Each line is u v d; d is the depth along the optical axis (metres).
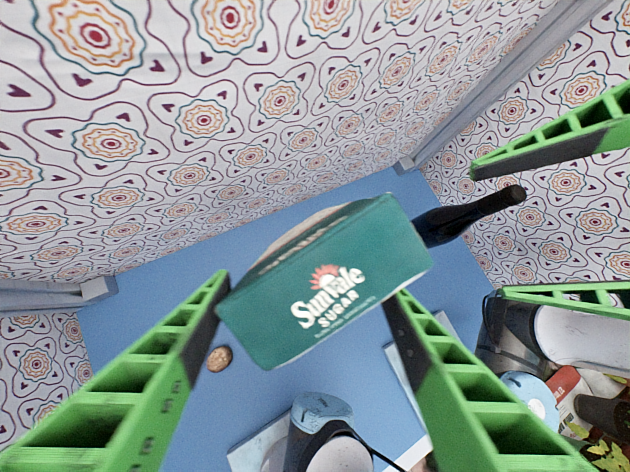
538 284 0.094
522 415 0.061
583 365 0.461
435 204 0.659
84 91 0.156
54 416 0.053
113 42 0.140
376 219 0.093
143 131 0.203
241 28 0.165
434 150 0.573
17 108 0.148
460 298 0.592
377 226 0.094
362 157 0.502
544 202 0.444
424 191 0.665
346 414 0.302
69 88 0.151
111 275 0.461
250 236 0.540
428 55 0.288
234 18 0.157
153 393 0.059
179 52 0.161
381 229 0.094
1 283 0.301
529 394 0.327
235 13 0.155
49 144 0.177
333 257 0.093
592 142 0.101
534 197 0.456
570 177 0.398
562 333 0.323
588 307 0.083
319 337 0.096
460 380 0.073
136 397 0.058
